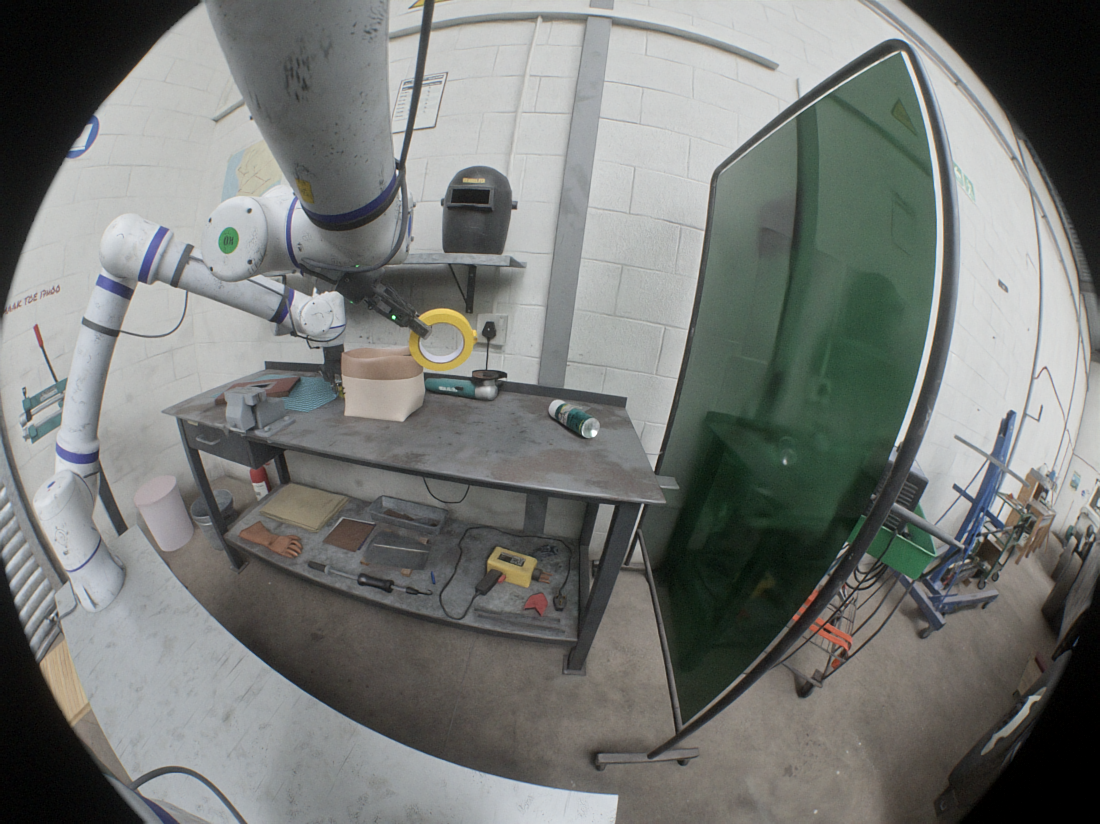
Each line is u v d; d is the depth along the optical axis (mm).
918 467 630
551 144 901
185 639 274
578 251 1037
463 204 738
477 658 1043
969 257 682
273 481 1621
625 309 1141
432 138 893
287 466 1560
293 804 146
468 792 252
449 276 1129
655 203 969
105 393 625
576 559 1328
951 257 140
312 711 293
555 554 1326
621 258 1067
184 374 1234
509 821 220
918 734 397
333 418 834
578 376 1258
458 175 751
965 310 834
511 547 1351
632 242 1040
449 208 764
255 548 1001
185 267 335
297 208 232
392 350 951
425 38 90
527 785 274
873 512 277
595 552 1605
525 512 1487
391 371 809
